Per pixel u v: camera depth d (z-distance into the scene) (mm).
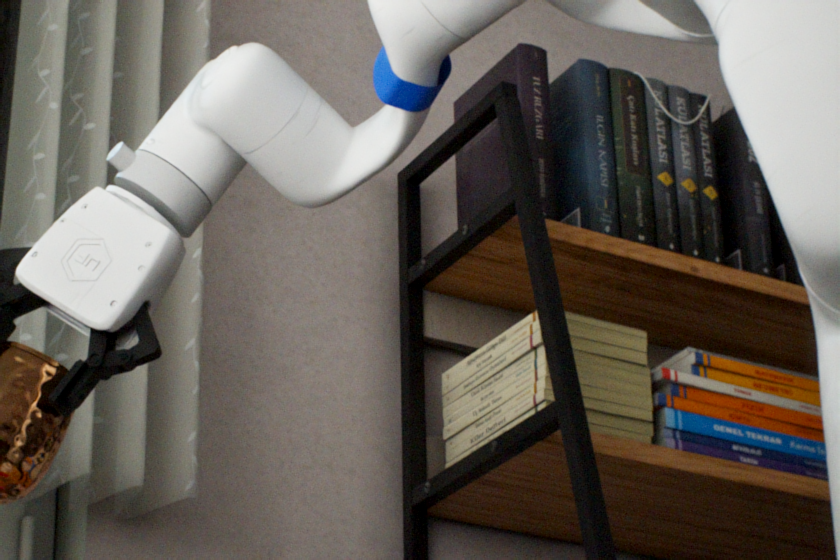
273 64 1482
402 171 2283
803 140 1055
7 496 1507
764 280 2236
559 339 1914
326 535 2081
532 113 2184
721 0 1212
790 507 2102
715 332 2323
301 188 1512
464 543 2157
